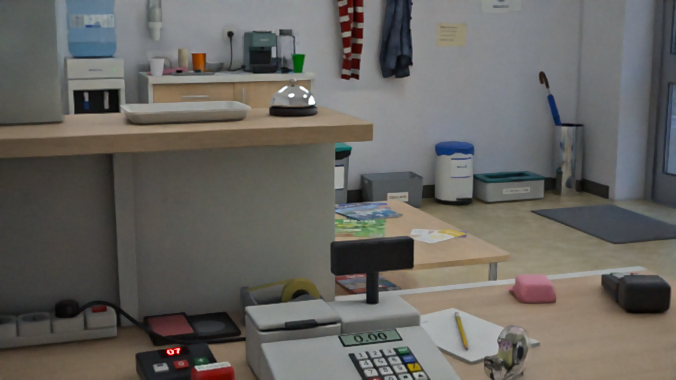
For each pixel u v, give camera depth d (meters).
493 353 1.455
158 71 5.298
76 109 5.338
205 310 1.658
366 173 6.223
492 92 6.438
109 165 1.561
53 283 1.567
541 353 1.472
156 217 1.601
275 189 1.658
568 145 6.416
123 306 1.585
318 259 1.707
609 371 1.399
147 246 1.605
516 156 6.584
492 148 6.514
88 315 1.530
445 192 6.183
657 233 5.391
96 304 1.489
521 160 6.602
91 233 1.572
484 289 1.805
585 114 6.577
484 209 6.058
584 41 6.536
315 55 6.001
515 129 6.544
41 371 1.402
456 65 6.318
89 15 5.196
